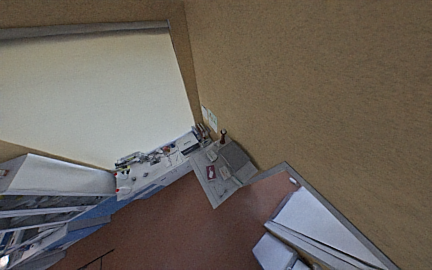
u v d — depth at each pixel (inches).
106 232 69.20
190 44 42.03
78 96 32.63
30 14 19.60
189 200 84.74
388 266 16.00
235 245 68.16
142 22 29.22
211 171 35.92
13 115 26.71
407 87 8.70
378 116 10.93
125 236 68.55
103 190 53.37
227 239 70.05
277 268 44.34
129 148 60.45
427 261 12.05
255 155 39.58
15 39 20.19
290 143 23.30
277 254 50.61
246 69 24.15
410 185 10.92
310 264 41.38
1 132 27.25
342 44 10.81
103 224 67.89
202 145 79.35
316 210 51.72
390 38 8.35
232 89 32.58
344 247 30.73
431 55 7.24
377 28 8.65
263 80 21.74
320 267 35.22
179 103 59.98
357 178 15.15
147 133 60.99
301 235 46.15
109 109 40.77
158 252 64.55
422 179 10.05
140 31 31.13
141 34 31.73
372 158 12.80
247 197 87.47
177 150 78.60
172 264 61.47
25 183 29.77
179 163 71.89
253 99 26.93
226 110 42.76
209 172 35.87
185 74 50.44
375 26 8.68
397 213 12.81
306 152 20.83
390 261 15.46
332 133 15.51
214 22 25.28
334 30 10.80
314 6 11.14
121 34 29.23
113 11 25.77
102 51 29.29
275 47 16.73
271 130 26.58
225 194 34.15
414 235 12.20
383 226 14.73
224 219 77.36
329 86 13.39
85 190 45.17
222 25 23.67
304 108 17.42
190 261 62.66
